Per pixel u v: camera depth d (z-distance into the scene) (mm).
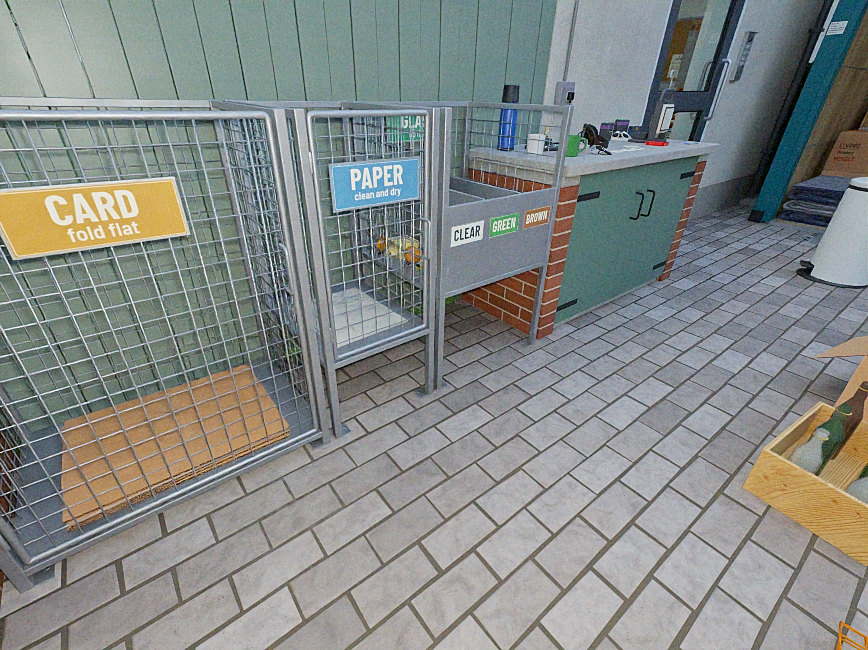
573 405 1604
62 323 1313
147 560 1064
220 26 1265
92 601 982
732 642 931
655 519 1188
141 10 1152
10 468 1277
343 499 1221
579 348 1962
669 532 1154
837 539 1124
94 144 1197
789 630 957
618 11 2266
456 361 1850
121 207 820
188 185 1370
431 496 1236
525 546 1108
